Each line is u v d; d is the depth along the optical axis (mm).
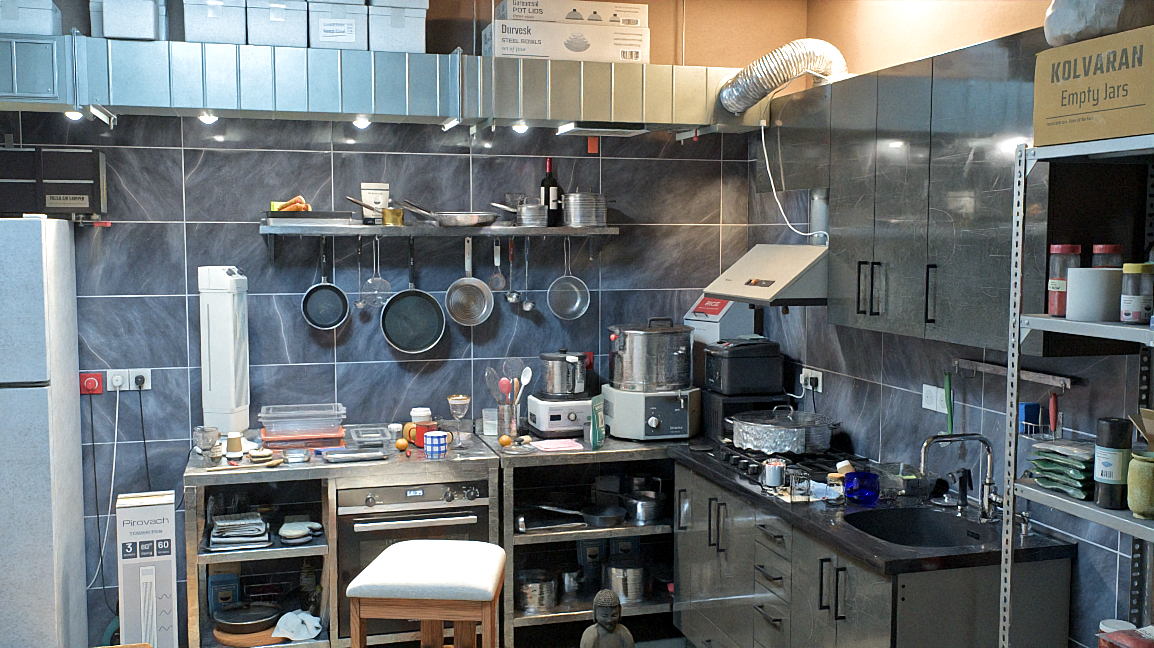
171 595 4066
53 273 3963
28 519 3840
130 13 3578
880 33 4112
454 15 4250
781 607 3662
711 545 4177
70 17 3878
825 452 4245
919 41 3869
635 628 4901
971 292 3066
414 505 4319
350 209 4735
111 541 4572
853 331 4325
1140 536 2337
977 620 3093
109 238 4478
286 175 4650
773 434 4170
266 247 4651
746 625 3936
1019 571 3120
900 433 4018
